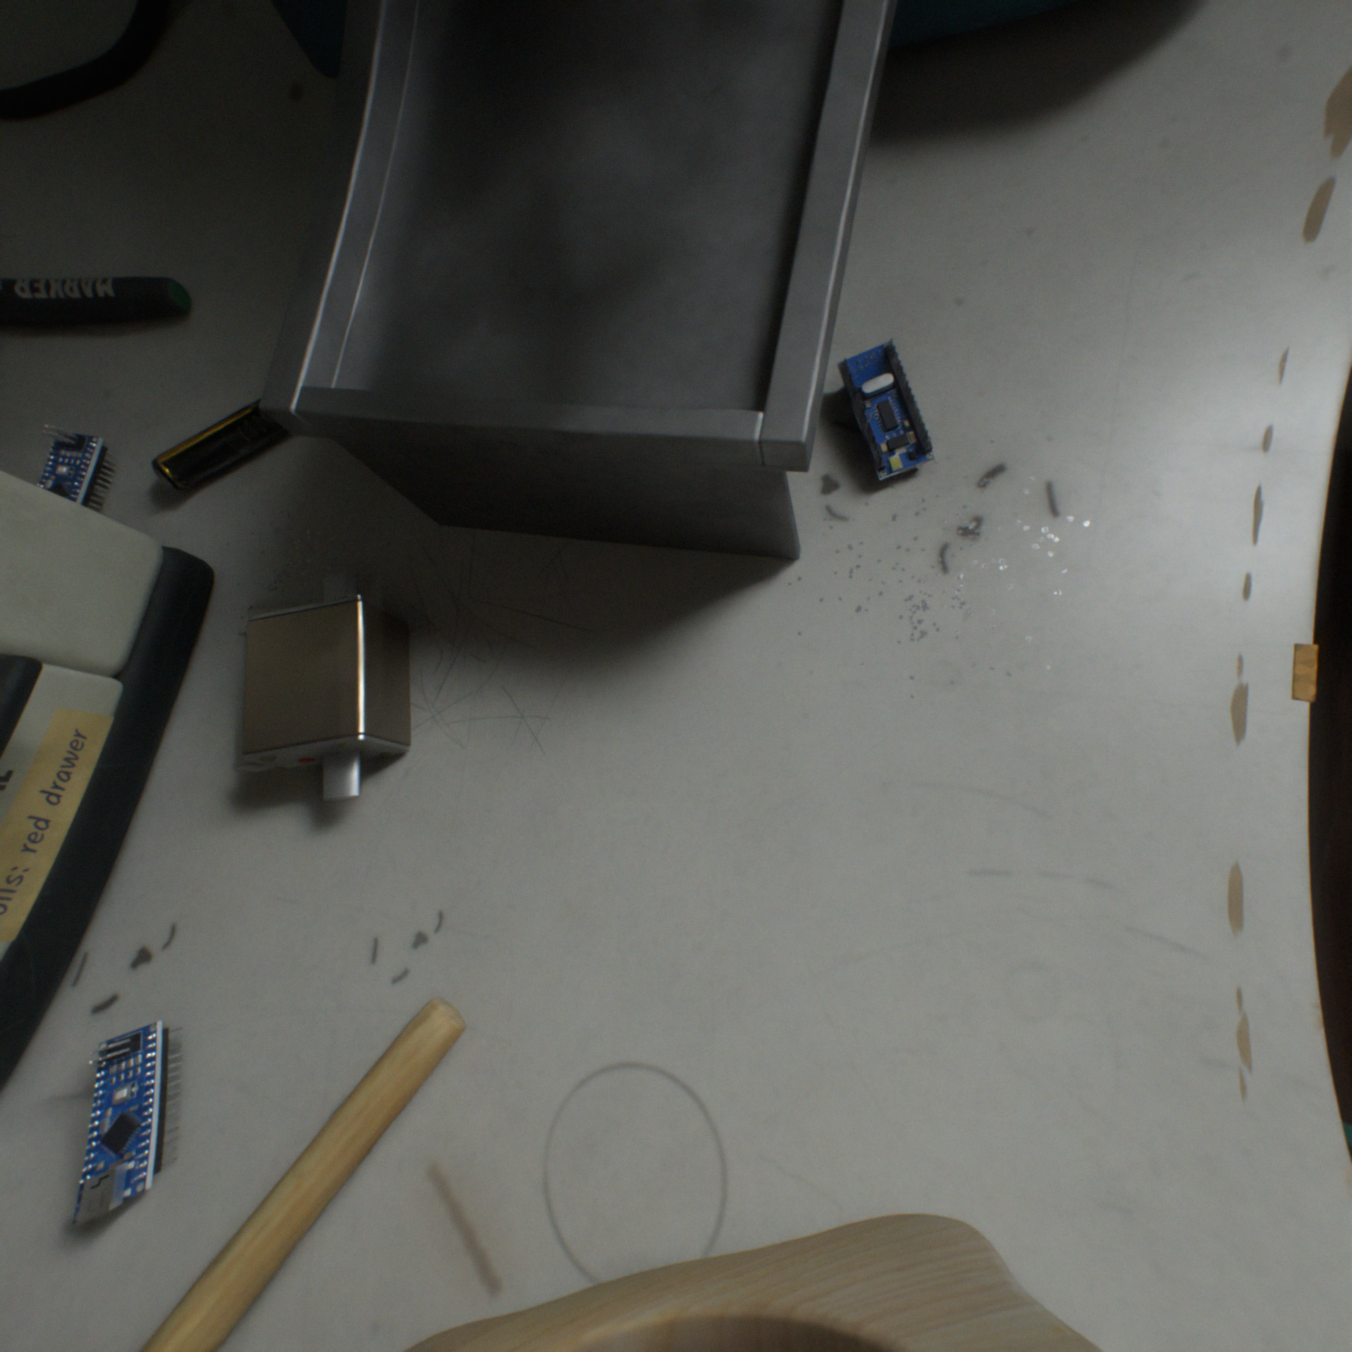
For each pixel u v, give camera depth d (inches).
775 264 8.45
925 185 11.47
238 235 14.33
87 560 10.49
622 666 10.82
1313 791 33.67
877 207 11.57
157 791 12.05
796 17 9.08
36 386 14.46
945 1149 8.67
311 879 11.14
